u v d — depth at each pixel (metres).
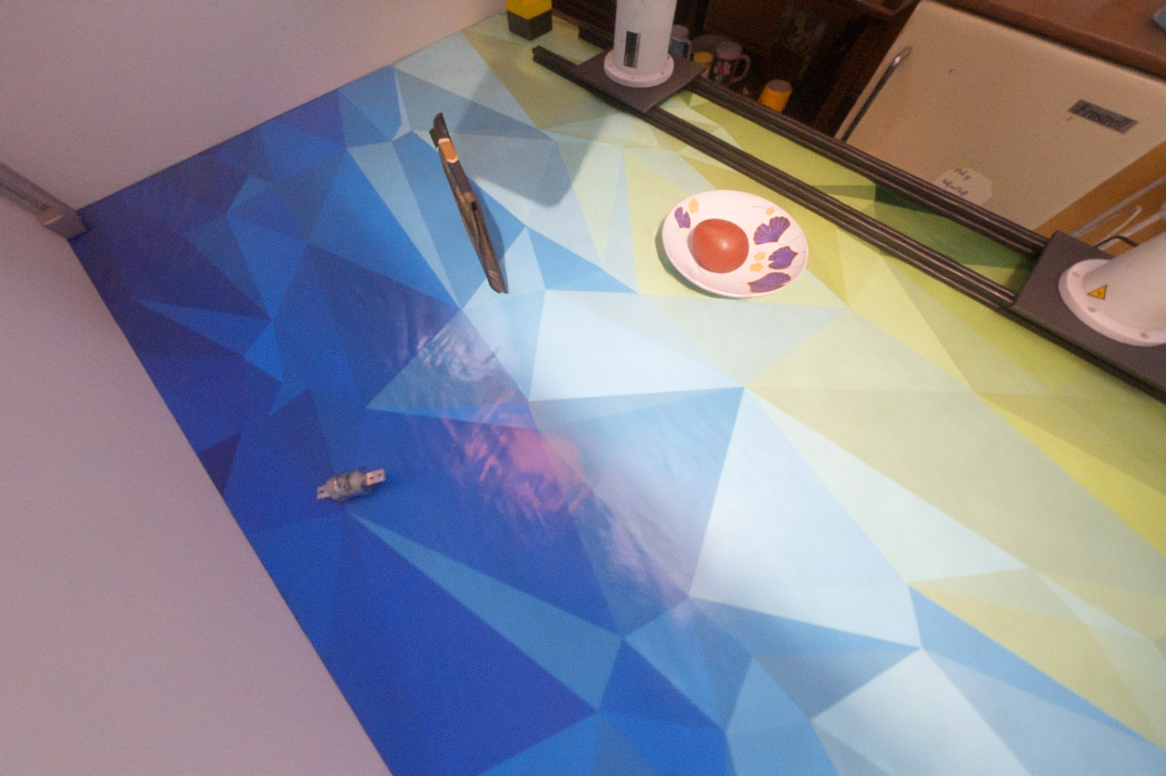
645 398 0.395
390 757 0.274
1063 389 0.396
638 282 0.460
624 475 0.361
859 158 0.527
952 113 0.685
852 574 0.323
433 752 0.275
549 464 0.365
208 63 0.519
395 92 0.636
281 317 0.441
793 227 0.438
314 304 0.449
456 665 0.297
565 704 0.286
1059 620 0.307
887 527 0.339
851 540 0.335
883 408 0.388
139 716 0.183
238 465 0.366
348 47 0.617
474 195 0.312
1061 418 0.382
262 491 0.356
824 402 0.391
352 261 0.477
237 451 0.372
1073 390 0.395
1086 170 0.614
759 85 1.117
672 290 0.455
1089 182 0.619
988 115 0.654
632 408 0.390
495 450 0.372
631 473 0.361
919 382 0.400
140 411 0.354
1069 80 0.571
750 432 0.378
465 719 0.283
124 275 0.469
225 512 0.341
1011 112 0.633
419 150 0.570
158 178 0.547
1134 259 0.370
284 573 0.326
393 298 0.452
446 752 0.275
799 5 0.999
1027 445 0.370
